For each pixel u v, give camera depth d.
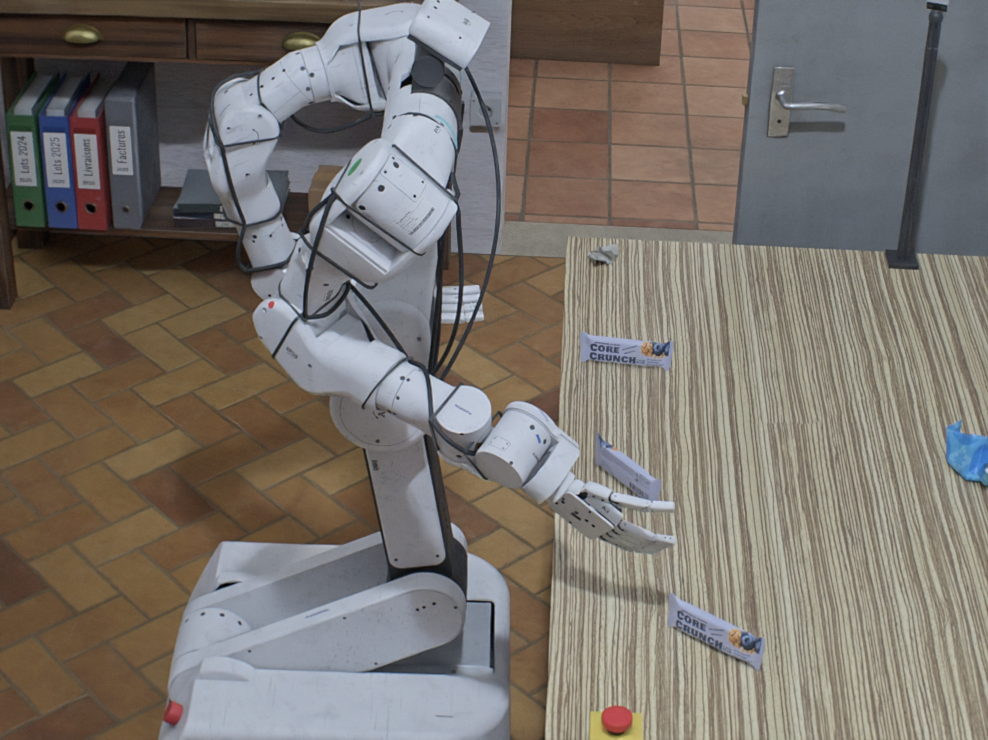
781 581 2.682
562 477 2.480
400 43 2.722
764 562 2.721
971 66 3.591
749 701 2.445
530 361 4.574
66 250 4.934
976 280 3.532
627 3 6.187
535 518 4.003
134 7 4.212
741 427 3.040
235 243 5.026
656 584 2.662
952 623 2.610
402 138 2.427
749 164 3.645
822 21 3.512
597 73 6.210
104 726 3.323
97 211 4.569
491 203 4.977
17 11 4.213
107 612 3.618
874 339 3.315
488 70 4.791
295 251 2.490
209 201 4.604
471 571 3.233
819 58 3.549
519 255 5.054
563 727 2.381
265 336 2.544
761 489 2.887
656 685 2.465
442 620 2.933
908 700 2.459
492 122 4.813
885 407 3.116
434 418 2.495
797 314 3.380
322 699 2.910
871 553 2.752
